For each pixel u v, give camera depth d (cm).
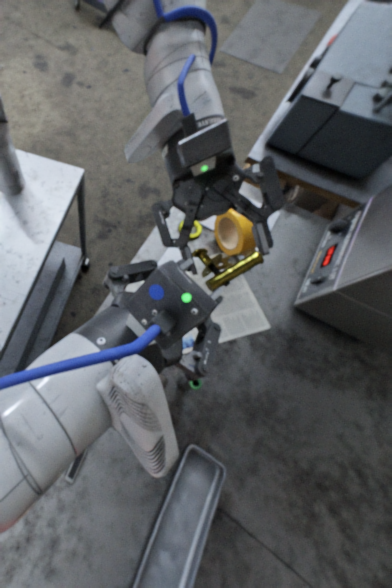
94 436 17.3
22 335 113.8
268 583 44.7
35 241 80.3
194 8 27.1
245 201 29.4
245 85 234.2
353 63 73.5
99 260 165.3
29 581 43.0
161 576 43.9
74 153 197.3
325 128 71.3
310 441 52.0
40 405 15.9
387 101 65.3
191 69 28.4
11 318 71.1
